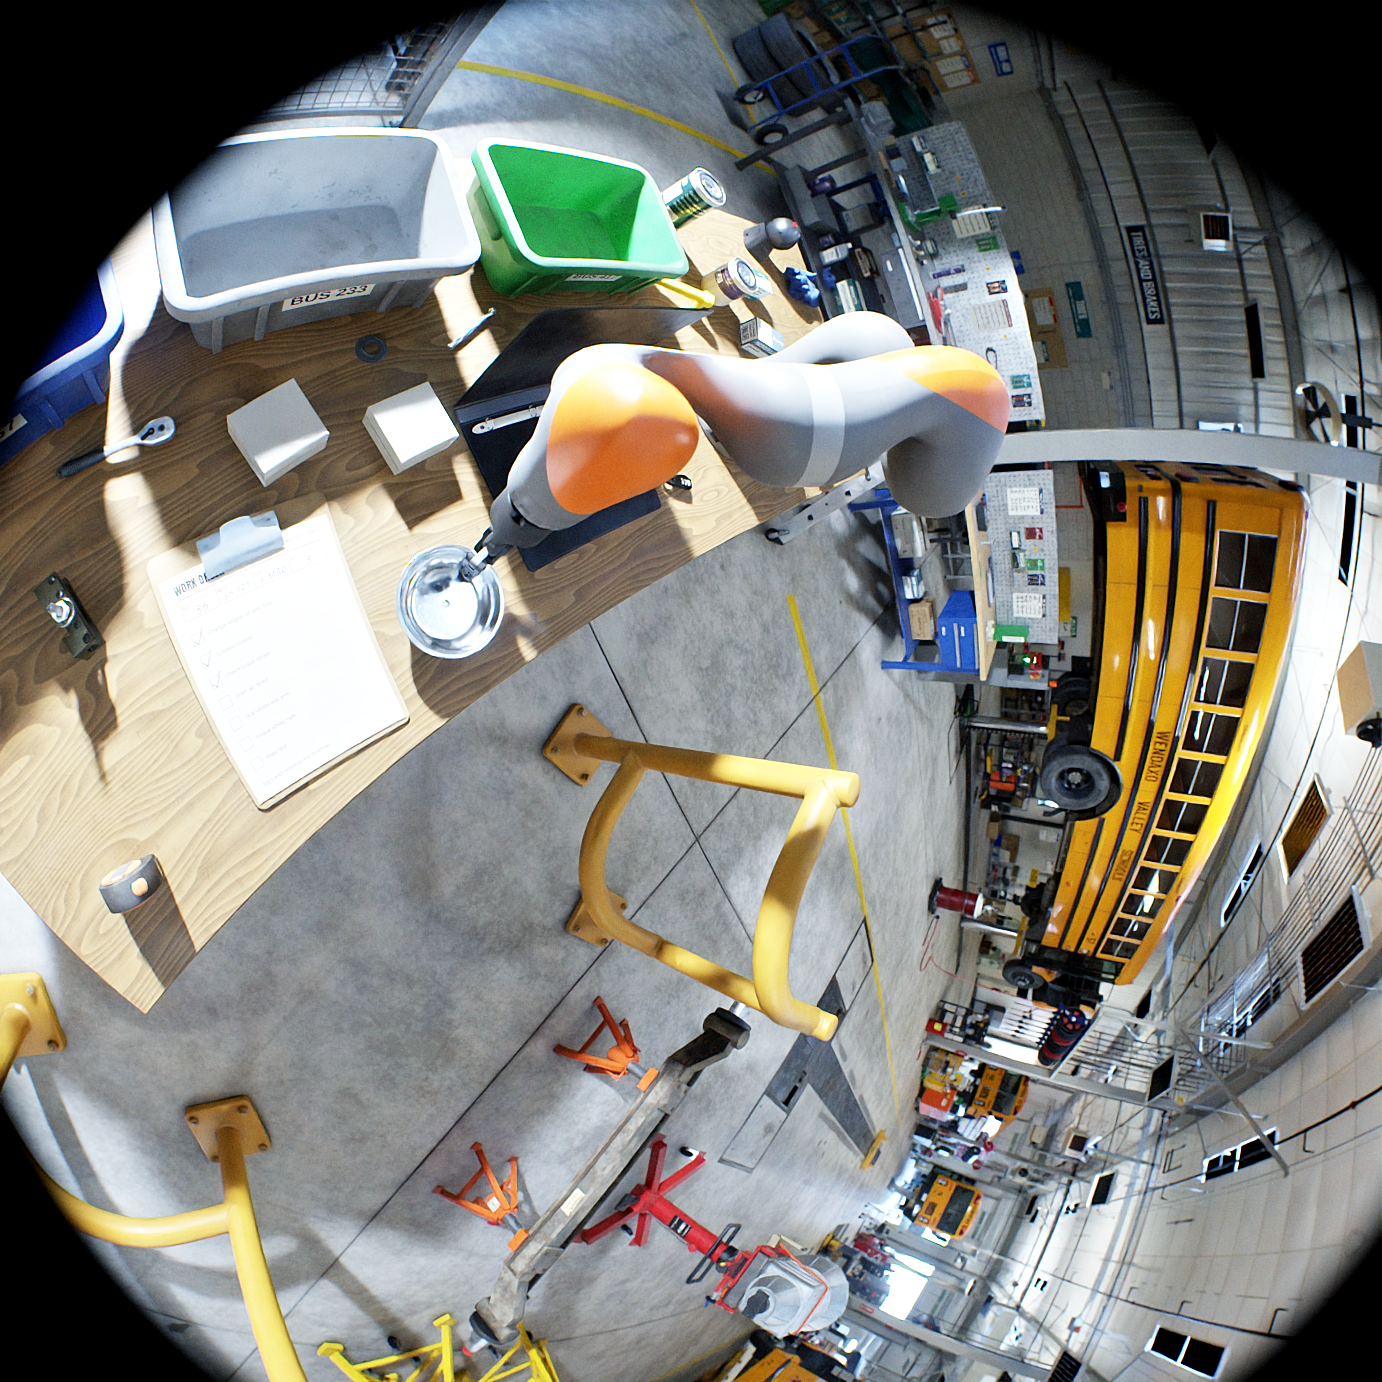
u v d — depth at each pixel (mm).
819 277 2114
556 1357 1713
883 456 532
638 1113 1538
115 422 158
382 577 474
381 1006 1160
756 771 1161
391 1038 1181
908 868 5474
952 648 3375
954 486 464
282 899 927
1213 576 3031
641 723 1920
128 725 255
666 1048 2313
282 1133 833
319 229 229
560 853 1685
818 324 1140
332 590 425
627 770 1407
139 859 268
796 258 1001
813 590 2855
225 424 266
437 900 1316
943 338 1955
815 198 1891
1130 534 3384
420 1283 1107
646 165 1204
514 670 649
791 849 985
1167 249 2936
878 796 4220
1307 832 2998
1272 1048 3843
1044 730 6435
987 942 17033
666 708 2019
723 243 770
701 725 2211
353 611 451
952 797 7032
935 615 3755
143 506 221
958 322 2236
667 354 358
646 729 1946
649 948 1553
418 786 1241
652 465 359
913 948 6578
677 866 2208
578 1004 1816
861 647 3522
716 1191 3055
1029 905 10214
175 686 297
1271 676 3077
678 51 903
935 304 1899
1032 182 3350
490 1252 1422
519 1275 1019
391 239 308
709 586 2118
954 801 7216
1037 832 12931
